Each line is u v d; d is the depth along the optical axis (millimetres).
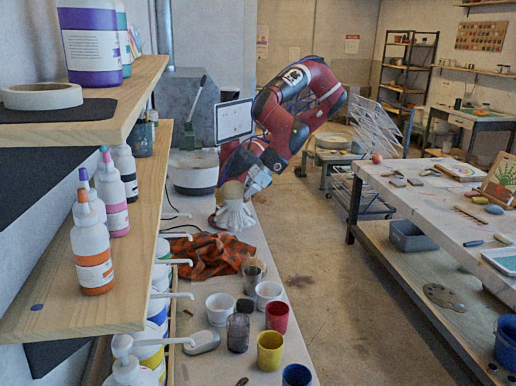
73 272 651
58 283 623
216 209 1746
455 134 5624
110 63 714
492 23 4913
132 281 633
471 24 5266
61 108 519
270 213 3938
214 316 1137
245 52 3683
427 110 5888
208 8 3480
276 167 1174
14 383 577
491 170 2535
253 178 1199
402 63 6741
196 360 1037
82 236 553
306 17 7609
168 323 1114
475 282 2586
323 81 1460
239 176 1612
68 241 744
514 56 4623
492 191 2484
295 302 2652
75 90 534
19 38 648
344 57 8048
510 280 1656
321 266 3070
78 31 673
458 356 1996
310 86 1489
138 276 646
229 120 1567
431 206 2354
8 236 579
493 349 1997
